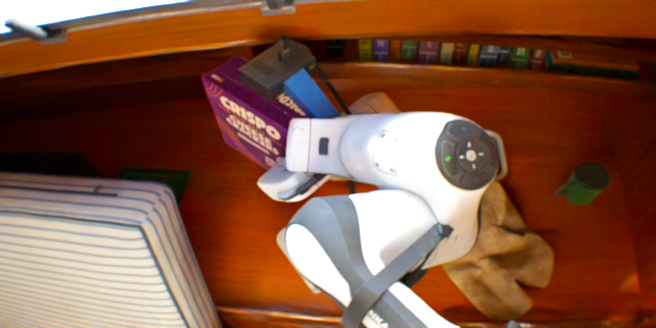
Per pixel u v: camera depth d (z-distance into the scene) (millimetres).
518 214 1014
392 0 479
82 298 738
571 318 887
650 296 854
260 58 525
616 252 966
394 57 973
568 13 513
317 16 521
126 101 1305
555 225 1020
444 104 1248
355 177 528
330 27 564
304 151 515
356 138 499
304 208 447
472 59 934
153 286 686
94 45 547
